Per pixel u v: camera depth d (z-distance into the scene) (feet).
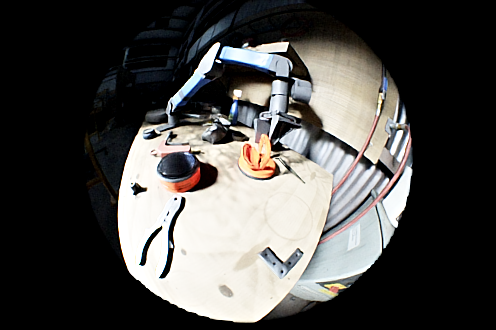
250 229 0.495
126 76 4.609
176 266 0.213
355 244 0.451
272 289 0.200
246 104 2.734
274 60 0.669
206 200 0.592
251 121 2.754
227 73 2.163
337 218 1.507
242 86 2.118
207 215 0.509
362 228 0.526
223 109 3.608
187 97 1.147
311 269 0.739
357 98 0.709
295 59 0.779
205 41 3.511
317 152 1.715
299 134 1.908
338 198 1.480
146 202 0.410
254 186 0.795
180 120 1.791
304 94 0.765
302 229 0.519
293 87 0.794
